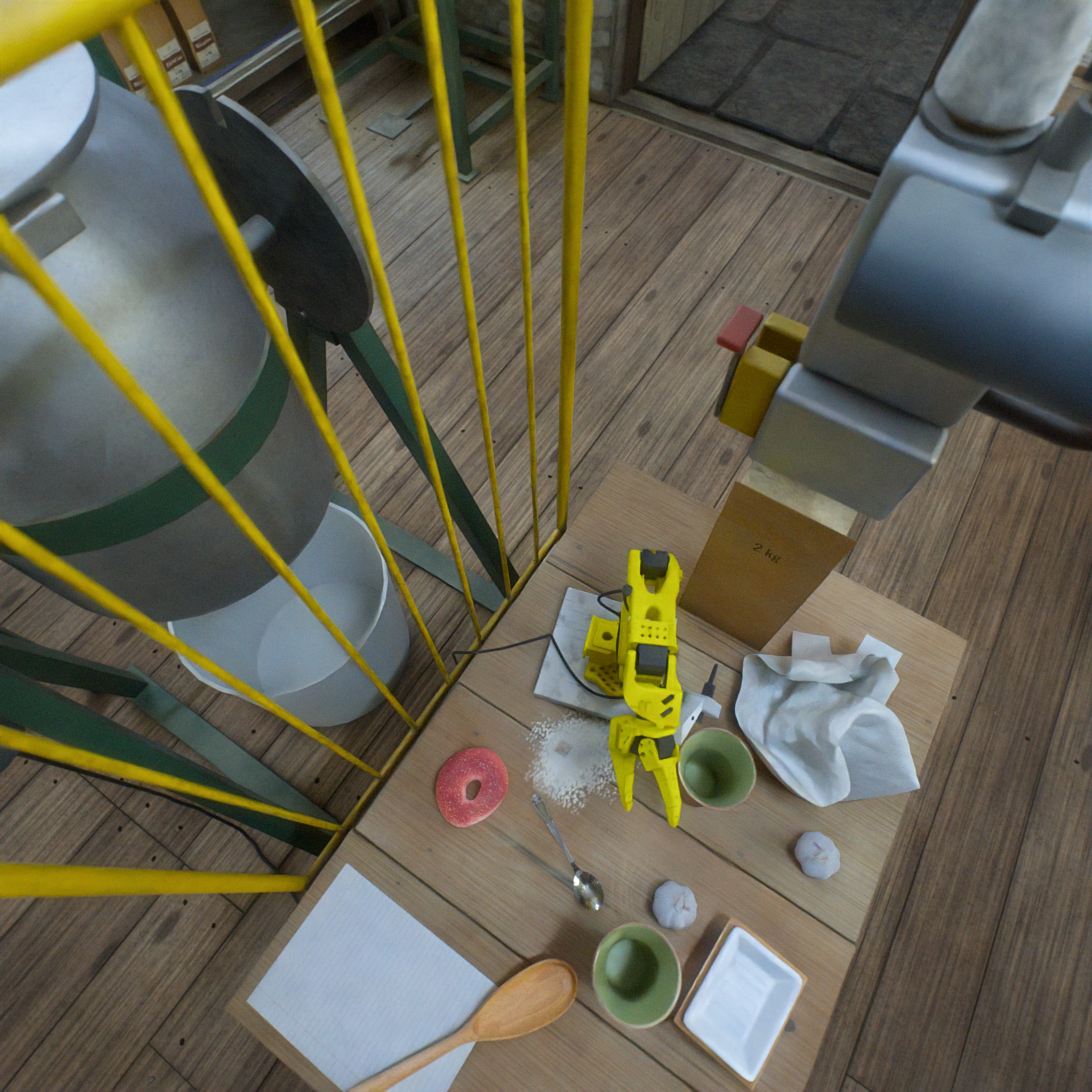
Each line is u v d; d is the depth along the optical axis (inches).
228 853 54.75
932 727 35.25
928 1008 49.82
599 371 78.18
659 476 71.48
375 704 59.34
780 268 86.10
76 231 18.62
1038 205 13.86
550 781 34.02
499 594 64.63
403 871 32.18
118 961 51.38
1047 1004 49.93
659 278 85.28
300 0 10.95
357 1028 29.34
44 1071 48.30
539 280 85.12
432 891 31.82
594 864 32.32
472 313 20.42
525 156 18.70
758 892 31.75
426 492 70.58
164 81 9.78
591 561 39.74
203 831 55.55
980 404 20.83
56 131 18.53
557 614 38.22
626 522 40.96
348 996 29.88
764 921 31.21
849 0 117.15
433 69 14.27
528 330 24.51
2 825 55.81
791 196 92.71
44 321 18.69
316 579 64.55
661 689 28.33
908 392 20.31
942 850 54.75
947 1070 48.12
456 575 65.57
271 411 27.83
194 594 30.93
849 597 38.65
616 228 89.67
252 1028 29.37
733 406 24.16
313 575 63.81
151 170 20.95
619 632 32.93
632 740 28.26
